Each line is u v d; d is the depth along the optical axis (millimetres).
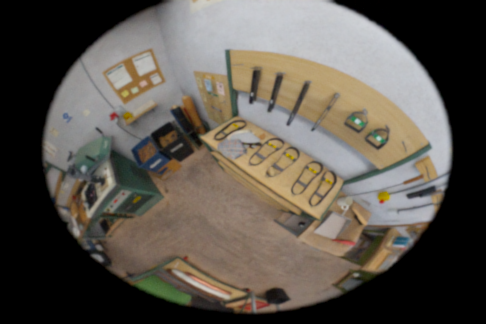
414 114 108
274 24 177
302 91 358
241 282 604
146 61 613
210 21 226
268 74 411
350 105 289
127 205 886
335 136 480
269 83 453
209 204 1399
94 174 575
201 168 1691
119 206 769
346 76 216
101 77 339
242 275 715
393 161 253
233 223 1259
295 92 412
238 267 823
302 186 602
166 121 1522
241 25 227
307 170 655
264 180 627
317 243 483
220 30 287
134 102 916
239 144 678
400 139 191
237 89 620
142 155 1283
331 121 402
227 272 748
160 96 1147
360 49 109
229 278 661
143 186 1129
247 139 730
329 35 129
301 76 330
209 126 1697
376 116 234
